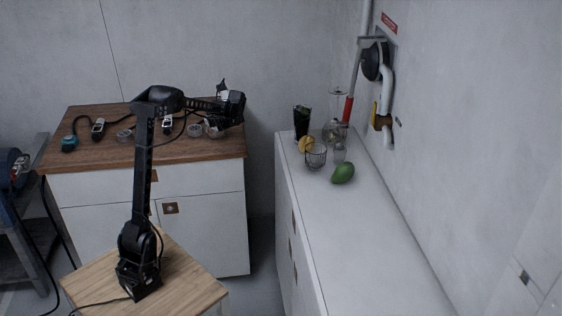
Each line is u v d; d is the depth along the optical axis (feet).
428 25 3.762
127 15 6.237
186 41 6.593
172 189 6.098
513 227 2.852
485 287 3.238
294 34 6.792
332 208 4.761
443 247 3.841
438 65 3.649
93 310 3.817
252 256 8.033
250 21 6.564
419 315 3.672
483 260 3.234
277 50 6.905
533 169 2.617
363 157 5.555
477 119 3.153
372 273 4.034
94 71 6.647
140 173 3.622
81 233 6.317
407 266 4.104
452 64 3.427
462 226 3.490
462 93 3.320
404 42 4.278
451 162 3.575
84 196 5.934
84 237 6.371
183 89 7.051
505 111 2.830
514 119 2.749
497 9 2.821
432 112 3.827
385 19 4.698
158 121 6.512
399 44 4.400
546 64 2.438
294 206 4.792
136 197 3.684
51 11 6.048
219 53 6.786
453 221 3.626
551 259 2.342
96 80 6.736
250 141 7.856
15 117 6.889
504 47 2.785
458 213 3.534
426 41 3.823
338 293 3.849
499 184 2.961
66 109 6.942
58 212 7.999
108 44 6.438
